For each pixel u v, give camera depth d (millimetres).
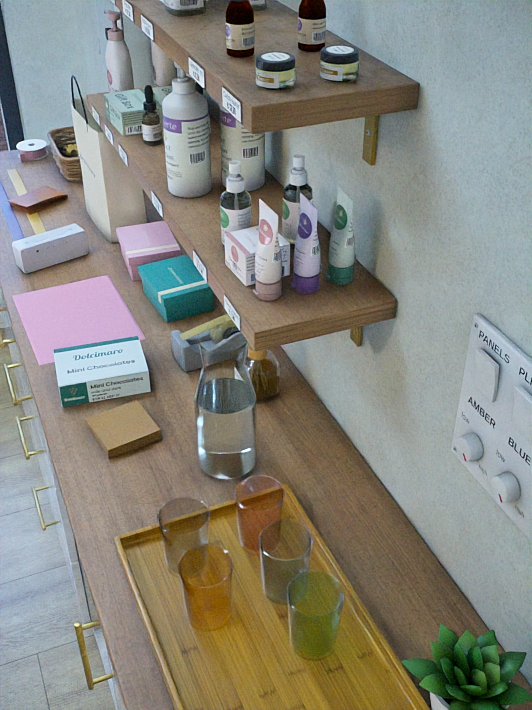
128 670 1012
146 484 1267
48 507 2458
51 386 1461
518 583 974
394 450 1208
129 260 1713
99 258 1826
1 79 2810
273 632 1046
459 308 959
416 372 1091
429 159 947
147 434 1329
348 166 1140
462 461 1010
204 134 1285
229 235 1130
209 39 1063
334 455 1318
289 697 974
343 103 903
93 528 1196
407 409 1140
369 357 1216
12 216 1990
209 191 1354
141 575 1118
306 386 1460
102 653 1950
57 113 2862
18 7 2636
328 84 921
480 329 909
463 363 978
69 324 1617
